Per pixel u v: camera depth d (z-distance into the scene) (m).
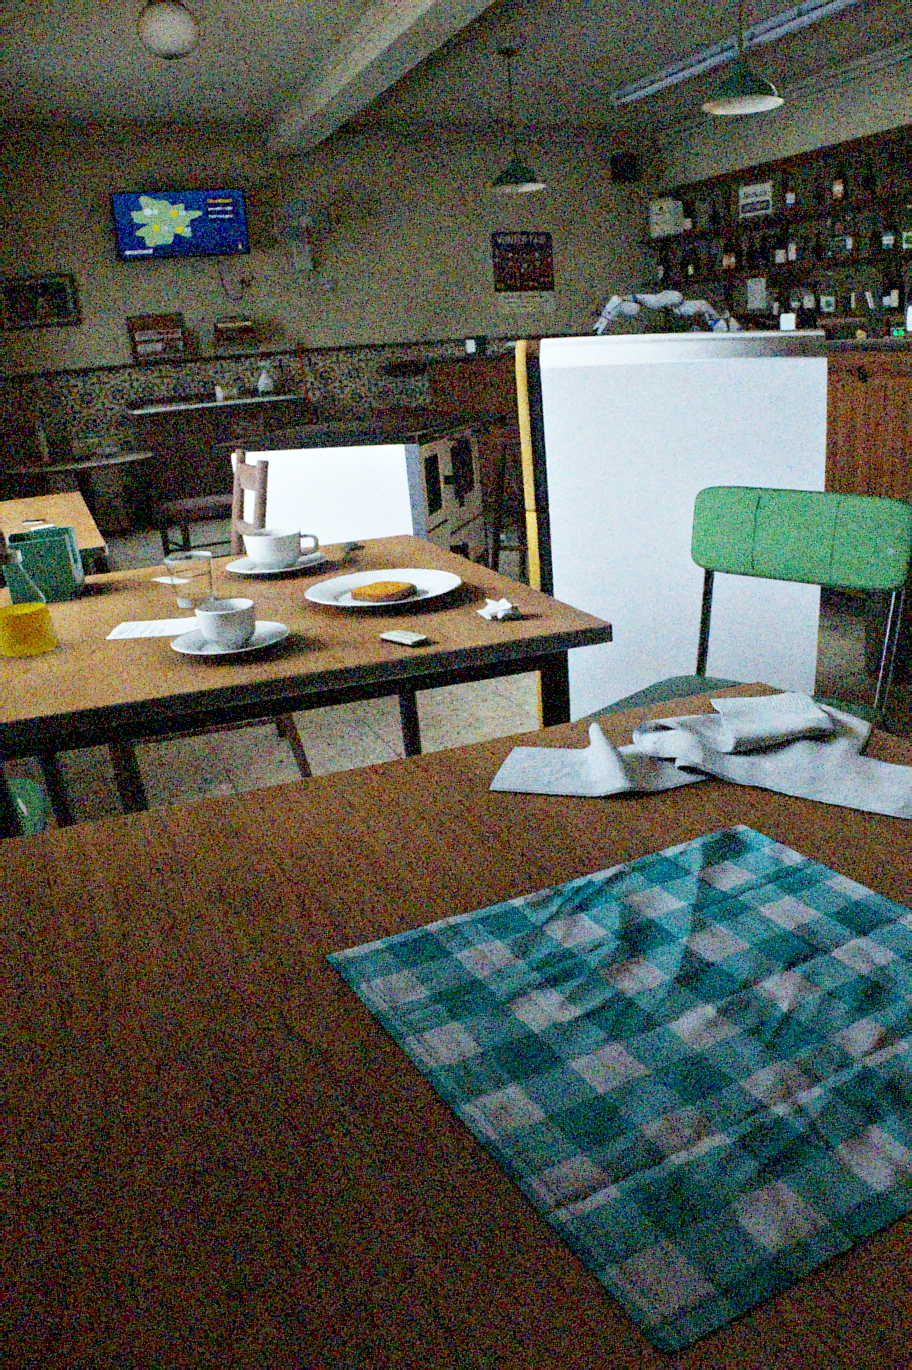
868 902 0.514
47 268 5.891
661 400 1.767
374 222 6.518
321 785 0.716
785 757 0.697
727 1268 0.304
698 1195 0.336
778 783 0.659
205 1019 0.459
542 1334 0.287
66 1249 0.327
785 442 1.758
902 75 4.965
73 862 0.621
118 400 6.351
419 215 6.608
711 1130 0.366
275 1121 0.390
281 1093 0.406
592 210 7.035
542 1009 0.450
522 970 0.479
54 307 5.984
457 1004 0.458
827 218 5.756
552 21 4.378
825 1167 0.342
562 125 6.581
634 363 1.748
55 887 0.590
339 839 0.633
